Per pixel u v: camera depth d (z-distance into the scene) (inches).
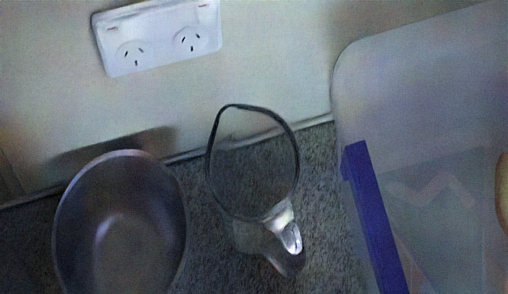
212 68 26.11
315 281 28.57
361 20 26.26
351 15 25.82
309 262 28.87
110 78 24.89
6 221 29.50
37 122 25.84
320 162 30.56
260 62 26.67
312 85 29.08
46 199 29.97
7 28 21.43
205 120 28.99
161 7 21.95
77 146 27.91
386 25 26.99
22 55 22.62
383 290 20.78
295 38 26.02
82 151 28.32
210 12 22.54
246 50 25.78
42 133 26.51
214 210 29.71
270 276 28.64
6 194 29.44
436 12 27.21
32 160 27.84
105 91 25.44
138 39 22.72
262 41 25.61
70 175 29.59
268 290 28.43
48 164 28.41
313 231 29.38
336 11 25.36
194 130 29.40
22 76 23.47
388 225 21.39
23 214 29.62
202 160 30.60
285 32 25.55
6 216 29.58
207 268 28.76
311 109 30.70
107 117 26.83
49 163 28.37
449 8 27.24
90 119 26.63
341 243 29.18
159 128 28.50
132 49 22.97
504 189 21.21
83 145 27.97
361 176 22.00
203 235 29.29
